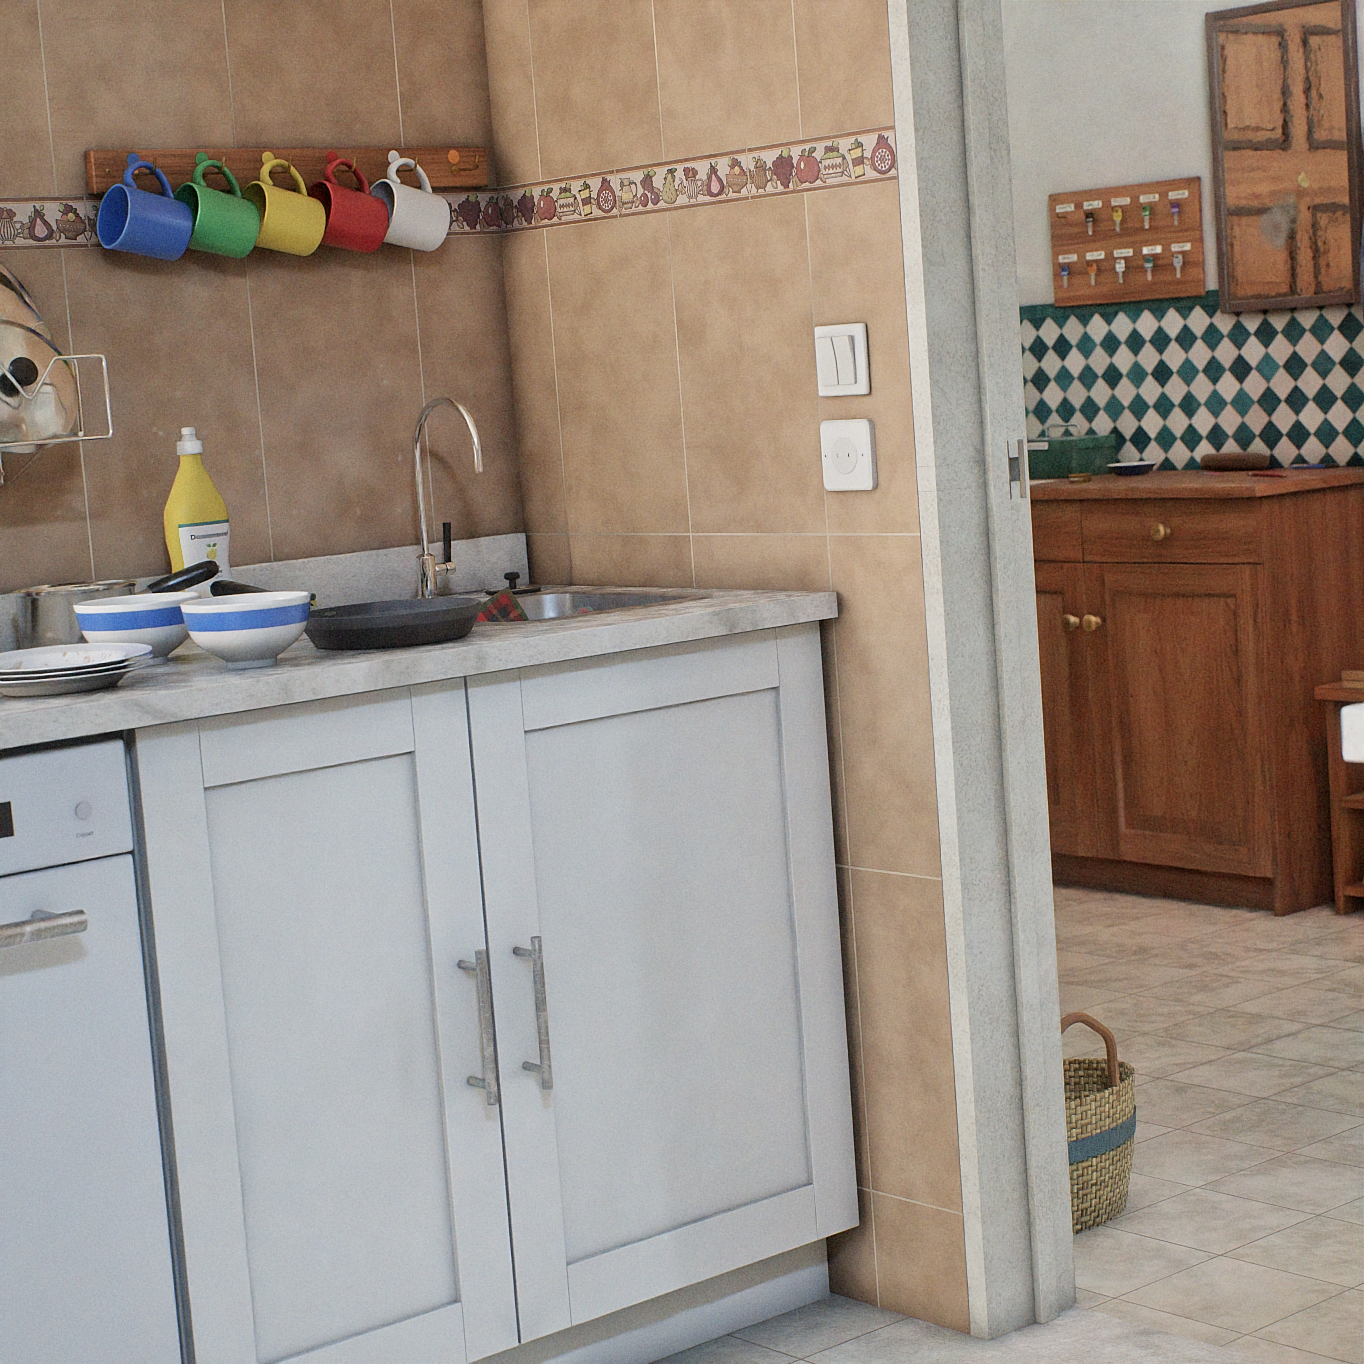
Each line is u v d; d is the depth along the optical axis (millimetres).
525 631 3050
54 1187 2667
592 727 3086
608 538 3596
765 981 3269
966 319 3152
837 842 3335
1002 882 3229
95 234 3303
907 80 3084
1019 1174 3269
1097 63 6021
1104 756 5695
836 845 3337
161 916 2735
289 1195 2854
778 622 3208
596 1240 3120
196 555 3302
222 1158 2792
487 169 3647
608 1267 3123
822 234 3219
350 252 3536
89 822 2671
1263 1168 3828
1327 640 5482
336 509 3538
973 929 3201
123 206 3304
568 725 3064
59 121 3267
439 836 2948
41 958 2648
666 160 3412
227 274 3422
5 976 2625
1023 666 3237
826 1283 3433
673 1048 3182
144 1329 2737
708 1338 3311
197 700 2717
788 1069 3299
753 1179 3270
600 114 3497
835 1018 3334
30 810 2630
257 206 3425
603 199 3513
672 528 3494
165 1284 2751
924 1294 3321
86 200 3293
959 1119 3236
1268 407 5791
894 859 3263
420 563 3505
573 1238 3098
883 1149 3343
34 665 2839
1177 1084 4283
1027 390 6300
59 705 2642
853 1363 3205
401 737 2911
